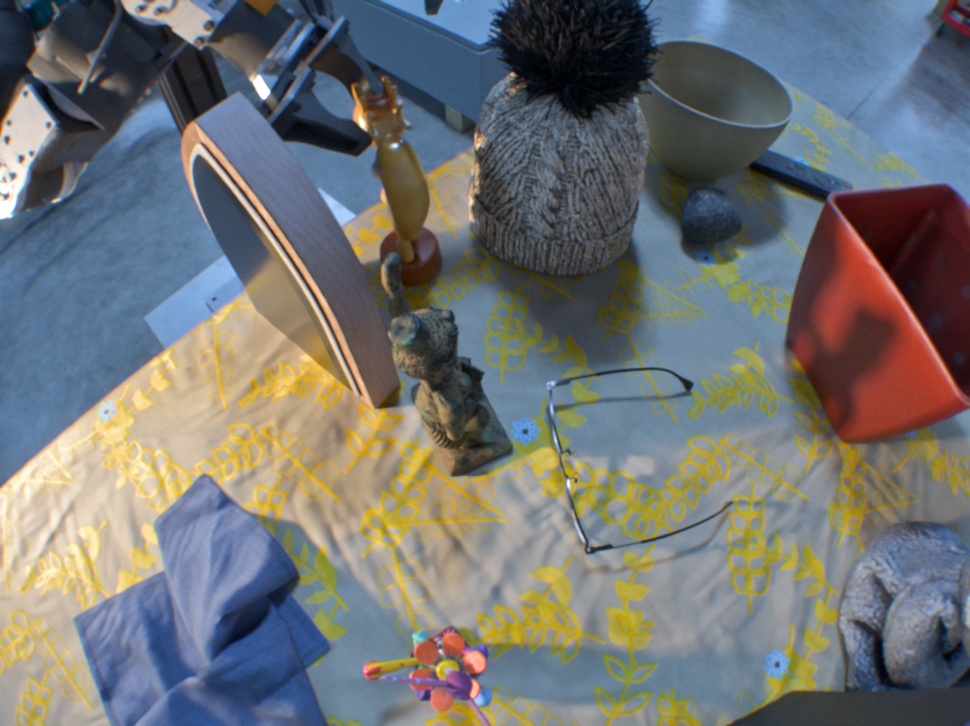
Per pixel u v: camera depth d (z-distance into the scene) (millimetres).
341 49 378
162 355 464
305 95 331
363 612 362
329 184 1739
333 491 407
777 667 339
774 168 589
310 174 1766
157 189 1753
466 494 409
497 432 422
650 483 414
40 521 378
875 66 2456
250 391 448
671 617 362
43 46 261
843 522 394
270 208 267
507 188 444
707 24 2478
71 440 418
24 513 380
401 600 368
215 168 262
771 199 584
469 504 405
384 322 485
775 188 594
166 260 1577
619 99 373
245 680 307
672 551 387
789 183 594
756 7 2690
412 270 485
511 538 392
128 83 302
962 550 294
